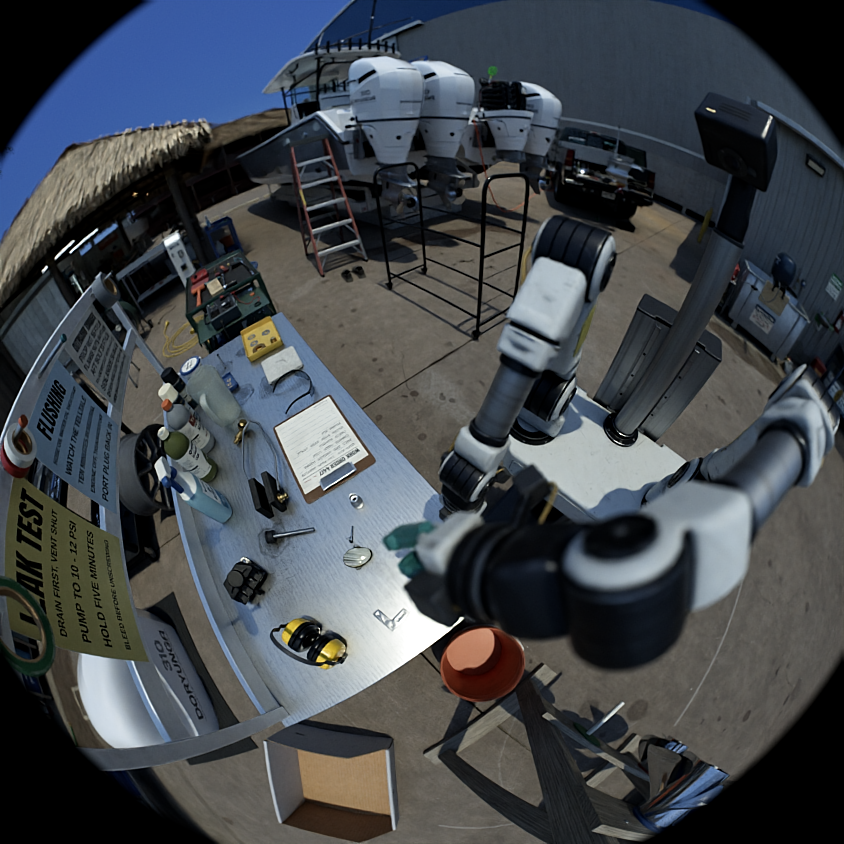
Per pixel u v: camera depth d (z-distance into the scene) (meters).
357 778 0.543
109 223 5.051
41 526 0.138
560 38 4.806
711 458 0.296
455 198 3.103
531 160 3.532
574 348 0.369
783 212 1.190
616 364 0.528
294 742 0.555
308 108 4.260
